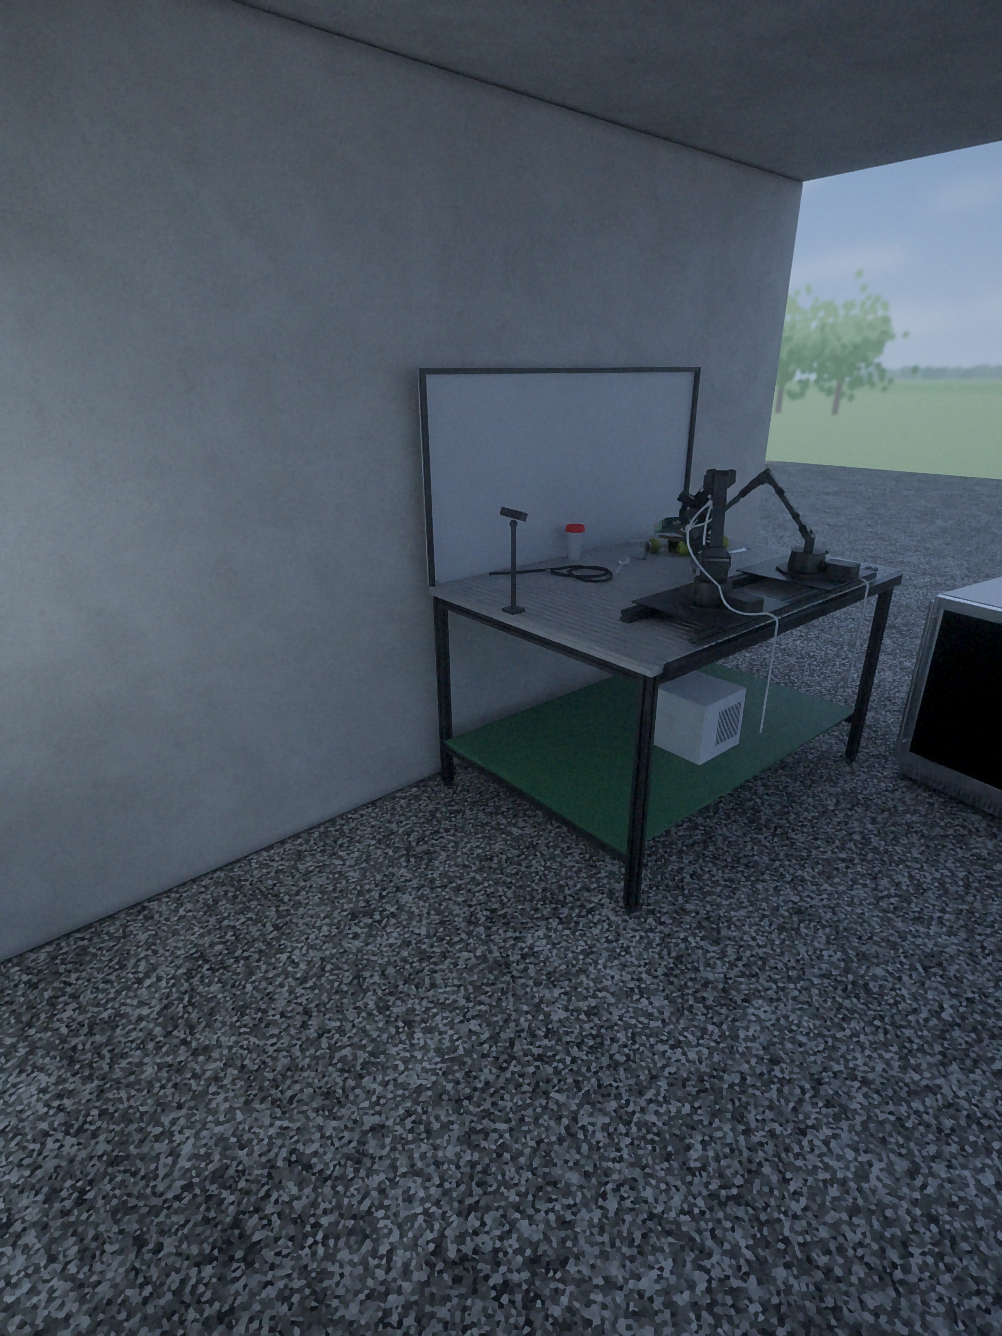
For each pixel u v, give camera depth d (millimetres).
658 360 3447
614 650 2152
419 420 2660
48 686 2090
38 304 1824
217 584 2333
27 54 1682
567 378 2966
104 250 1882
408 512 2745
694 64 2335
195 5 1864
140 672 2252
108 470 2032
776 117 2831
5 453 1866
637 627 2344
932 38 2180
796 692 3481
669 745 2937
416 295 2507
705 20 2045
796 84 2509
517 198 2666
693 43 2186
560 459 3074
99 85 1782
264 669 2532
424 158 2385
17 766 2097
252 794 2647
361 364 2445
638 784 2208
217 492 2249
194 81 1908
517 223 2697
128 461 2059
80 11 1721
